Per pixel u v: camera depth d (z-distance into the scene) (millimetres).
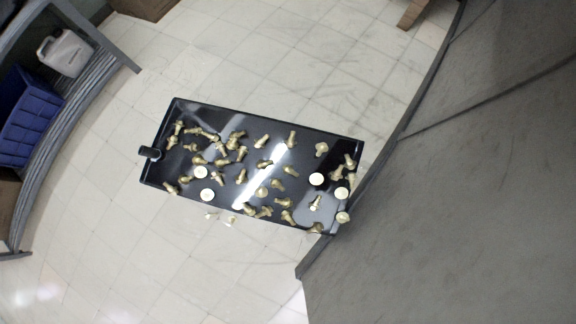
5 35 336
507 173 237
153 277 799
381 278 344
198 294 791
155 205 849
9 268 761
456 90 552
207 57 953
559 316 59
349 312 341
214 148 629
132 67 885
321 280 553
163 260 812
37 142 733
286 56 951
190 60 951
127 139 893
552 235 127
